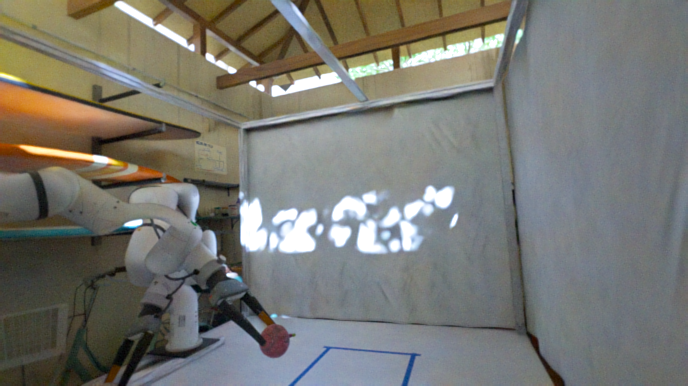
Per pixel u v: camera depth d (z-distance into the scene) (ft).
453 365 3.449
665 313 1.297
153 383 3.400
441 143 4.897
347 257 5.270
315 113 5.476
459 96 4.834
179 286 3.152
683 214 1.161
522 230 4.295
